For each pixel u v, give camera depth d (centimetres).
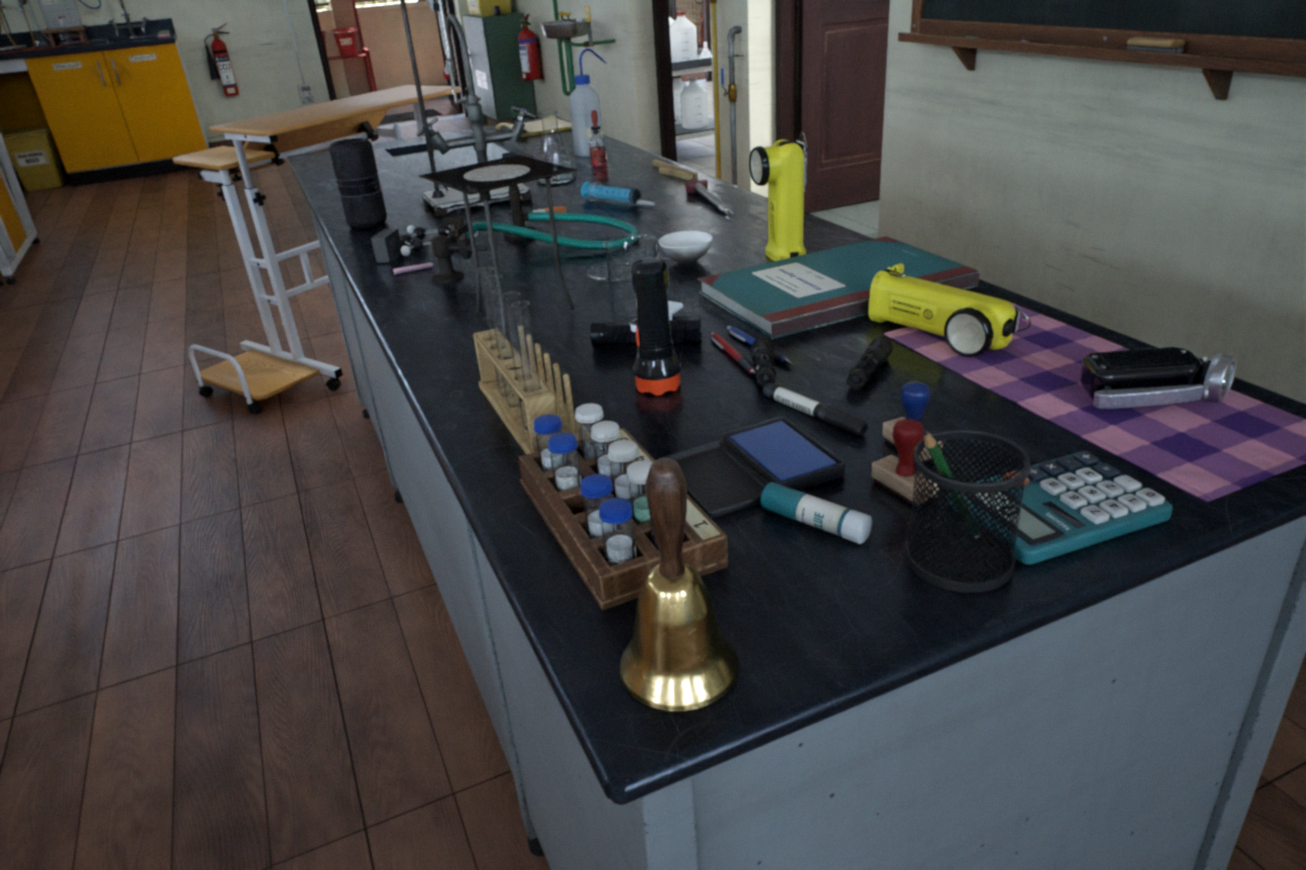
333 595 206.3
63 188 647.0
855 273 126.2
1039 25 261.0
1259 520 74.2
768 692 61.1
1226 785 103.0
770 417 95.5
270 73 724.7
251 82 721.9
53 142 657.3
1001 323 102.9
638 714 60.2
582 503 79.7
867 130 443.9
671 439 92.9
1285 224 214.9
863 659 63.2
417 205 188.9
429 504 157.7
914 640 64.5
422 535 192.2
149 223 535.1
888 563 72.4
